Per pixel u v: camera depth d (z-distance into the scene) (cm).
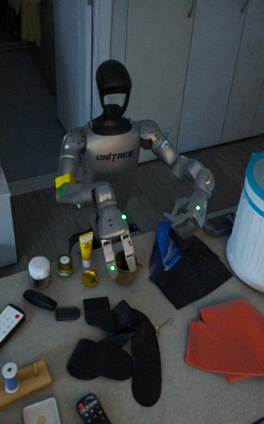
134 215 294.7
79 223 284.5
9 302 116.7
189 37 298.7
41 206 294.0
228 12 302.5
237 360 107.0
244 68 336.9
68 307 115.9
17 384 96.7
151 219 293.1
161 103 318.0
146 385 101.8
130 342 110.6
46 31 406.0
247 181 118.7
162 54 296.1
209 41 308.2
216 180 332.6
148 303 120.2
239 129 371.3
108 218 116.7
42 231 276.2
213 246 139.0
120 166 145.7
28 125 370.5
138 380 102.3
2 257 247.8
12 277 123.2
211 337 111.5
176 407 99.0
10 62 463.0
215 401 100.7
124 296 121.3
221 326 112.8
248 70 339.9
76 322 113.7
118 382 102.3
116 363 104.9
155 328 114.3
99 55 274.9
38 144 350.0
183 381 103.8
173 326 115.2
